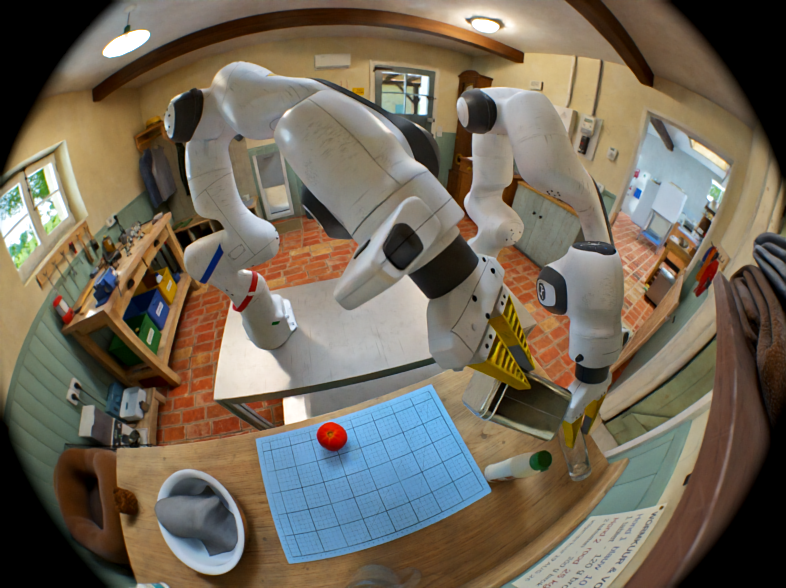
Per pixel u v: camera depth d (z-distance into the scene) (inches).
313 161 6.01
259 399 23.64
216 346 61.49
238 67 7.92
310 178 6.49
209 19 20.87
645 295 83.78
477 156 20.18
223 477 13.98
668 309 33.86
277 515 12.55
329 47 67.94
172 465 13.17
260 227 18.92
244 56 55.82
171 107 8.08
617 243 126.31
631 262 108.74
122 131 37.88
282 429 18.30
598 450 15.43
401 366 26.46
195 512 8.95
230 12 22.29
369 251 5.46
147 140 52.13
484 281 8.26
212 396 49.93
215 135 12.35
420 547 11.55
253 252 18.93
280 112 9.51
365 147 5.78
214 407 47.86
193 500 10.41
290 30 48.87
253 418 27.43
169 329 53.17
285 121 5.73
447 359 6.87
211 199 15.25
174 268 88.31
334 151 5.74
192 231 90.70
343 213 6.98
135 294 51.94
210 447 15.71
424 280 7.50
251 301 22.08
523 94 10.51
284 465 15.86
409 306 32.91
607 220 11.75
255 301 22.43
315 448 17.31
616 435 39.69
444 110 109.93
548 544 8.73
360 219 6.54
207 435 42.15
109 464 10.38
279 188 164.79
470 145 113.45
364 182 6.11
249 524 11.45
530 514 12.53
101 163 31.48
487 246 25.87
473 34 53.30
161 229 52.49
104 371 32.88
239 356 25.84
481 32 51.37
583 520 9.40
